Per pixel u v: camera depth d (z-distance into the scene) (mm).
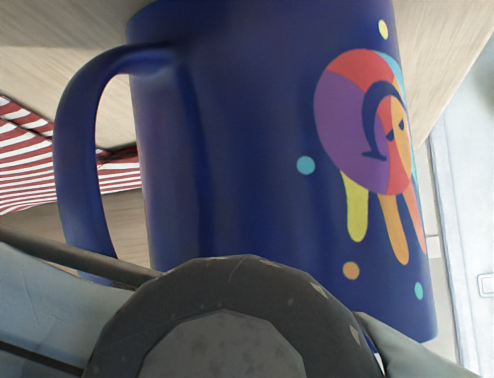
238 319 68
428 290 254
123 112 399
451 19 311
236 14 238
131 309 70
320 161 235
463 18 312
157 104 249
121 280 84
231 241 234
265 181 233
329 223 233
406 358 68
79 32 273
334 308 67
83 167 218
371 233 237
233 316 68
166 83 245
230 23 238
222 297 69
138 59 234
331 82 238
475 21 318
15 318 77
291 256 231
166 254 248
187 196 242
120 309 71
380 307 235
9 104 346
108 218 675
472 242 3348
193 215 240
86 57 301
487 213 3350
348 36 243
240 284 69
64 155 221
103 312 76
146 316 70
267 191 233
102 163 496
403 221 246
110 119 411
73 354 74
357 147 239
